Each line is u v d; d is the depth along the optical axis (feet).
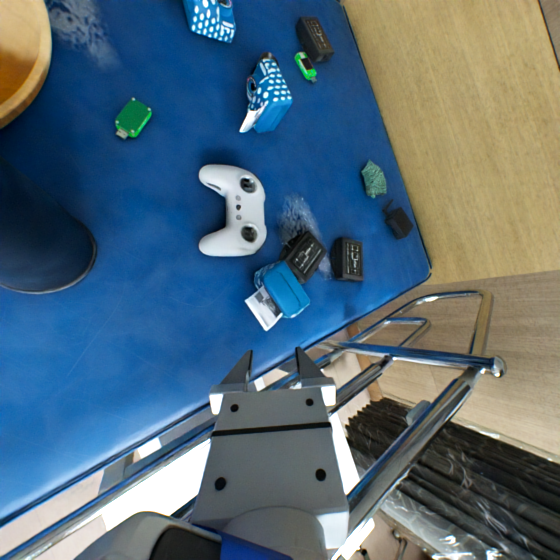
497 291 2.699
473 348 1.293
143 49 1.437
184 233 1.391
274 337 1.577
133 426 1.169
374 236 2.162
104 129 1.276
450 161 2.334
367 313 2.020
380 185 2.203
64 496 2.698
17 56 0.963
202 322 1.376
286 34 1.991
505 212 2.126
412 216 2.484
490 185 2.152
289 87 1.931
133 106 1.324
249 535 0.372
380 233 2.205
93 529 2.771
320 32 2.079
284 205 1.755
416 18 2.214
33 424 1.011
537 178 1.912
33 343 1.043
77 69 1.257
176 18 1.563
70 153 1.190
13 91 0.918
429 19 2.144
